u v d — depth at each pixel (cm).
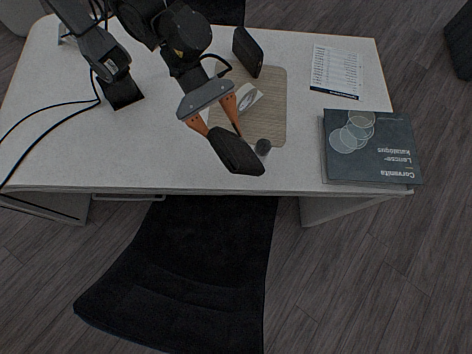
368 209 147.9
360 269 135.4
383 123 71.3
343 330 124.4
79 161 64.2
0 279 117.5
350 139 69.2
